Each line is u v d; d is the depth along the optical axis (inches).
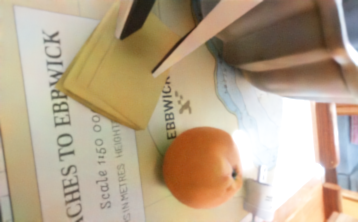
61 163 3.80
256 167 8.10
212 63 6.68
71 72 3.63
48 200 3.64
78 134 4.01
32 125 3.54
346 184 77.95
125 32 3.49
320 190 12.73
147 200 4.91
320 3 2.95
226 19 2.11
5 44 3.36
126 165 4.61
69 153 3.89
